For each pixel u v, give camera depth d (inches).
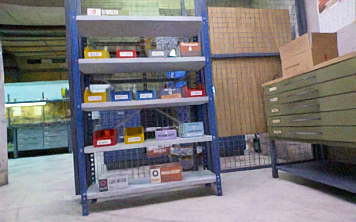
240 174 85.77
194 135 64.67
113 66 63.46
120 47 415.99
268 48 84.82
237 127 80.61
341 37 73.57
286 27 86.87
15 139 225.12
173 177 62.65
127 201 64.87
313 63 64.69
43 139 231.09
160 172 62.33
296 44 70.05
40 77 400.46
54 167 144.17
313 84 56.37
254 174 84.19
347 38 71.71
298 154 98.07
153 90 65.39
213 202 58.37
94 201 66.93
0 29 308.16
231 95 80.94
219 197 61.81
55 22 312.54
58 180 102.26
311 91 55.13
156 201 62.70
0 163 99.63
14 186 96.56
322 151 81.28
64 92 250.97
